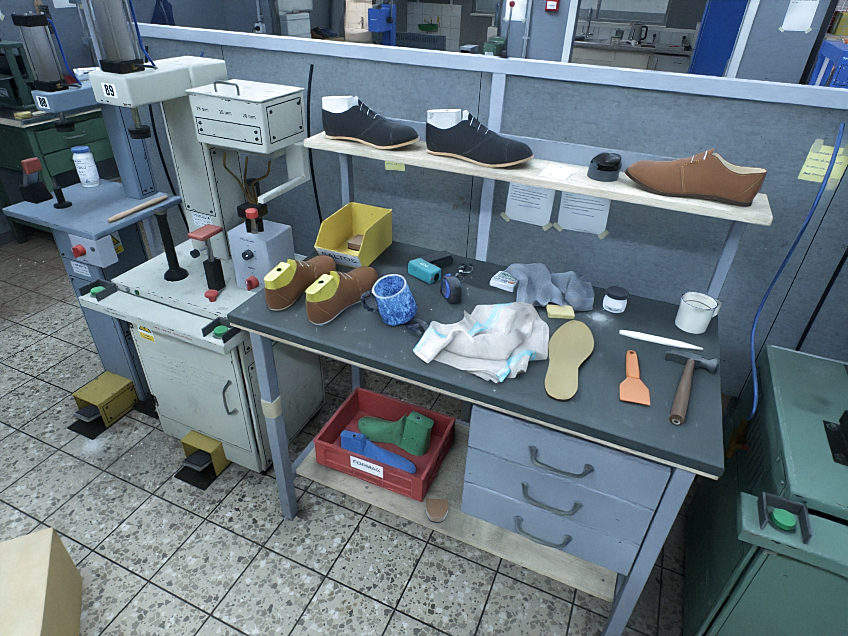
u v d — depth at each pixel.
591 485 1.221
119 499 1.944
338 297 1.393
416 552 1.805
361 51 1.682
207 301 1.677
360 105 1.466
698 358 1.262
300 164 1.651
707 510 1.641
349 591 1.686
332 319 1.393
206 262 1.682
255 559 1.766
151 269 1.836
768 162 1.401
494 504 1.393
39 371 2.521
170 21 4.217
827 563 1.007
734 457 1.516
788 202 1.428
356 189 1.970
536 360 1.281
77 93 1.719
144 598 1.648
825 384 1.364
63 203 1.957
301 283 1.469
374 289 1.350
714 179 1.179
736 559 1.282
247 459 1.987
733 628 1.333
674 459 1.055
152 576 1.707
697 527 1.694
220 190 1.784
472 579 1.731
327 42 1.715
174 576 1.710
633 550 1.269
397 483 1.725
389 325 1.386
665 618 1.645
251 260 1.662
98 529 1.840
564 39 3.819
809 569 1.153
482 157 1.357
